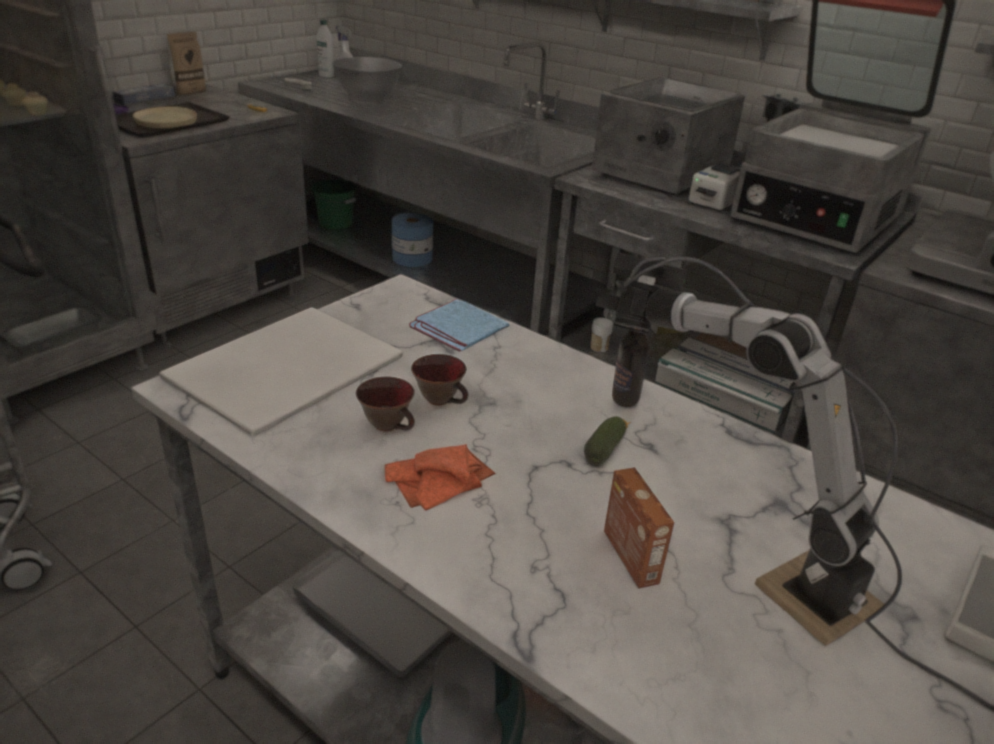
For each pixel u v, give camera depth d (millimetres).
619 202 2757
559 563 1228
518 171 2983
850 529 1091
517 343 1804
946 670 1099
